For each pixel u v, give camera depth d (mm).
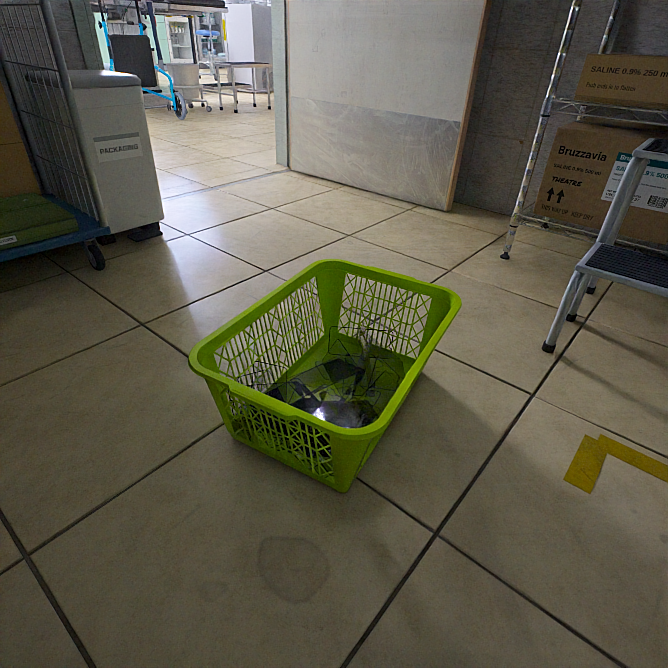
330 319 1057
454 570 618
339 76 1937
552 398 925
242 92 5281
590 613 577
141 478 729
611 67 1153
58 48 1016
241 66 3785
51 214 1203
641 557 643
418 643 542
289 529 660
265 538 647
